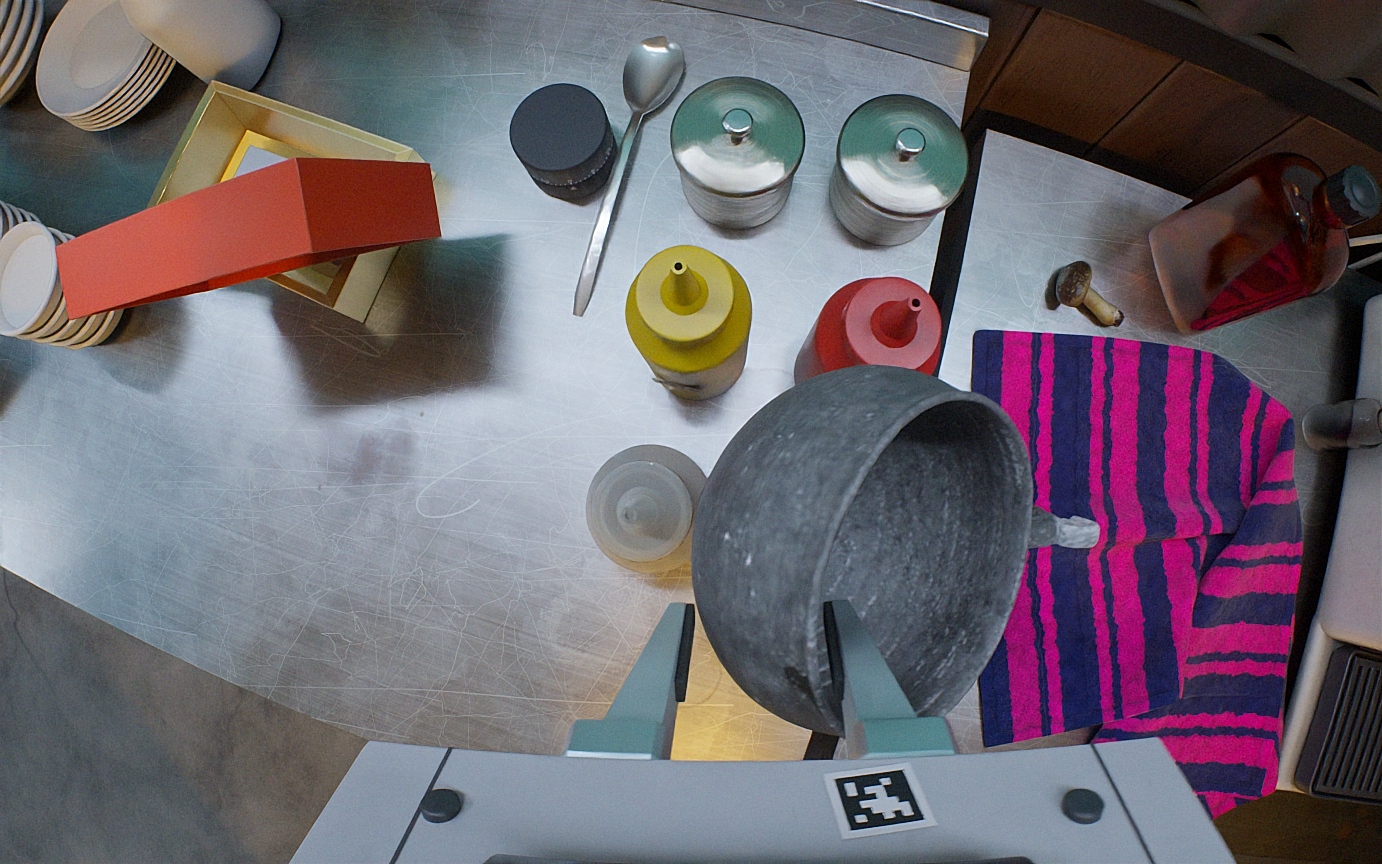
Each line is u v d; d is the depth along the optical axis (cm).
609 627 50.4
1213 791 49.2
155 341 54.9
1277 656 48.5
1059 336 52.8
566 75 52.6
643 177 51.6
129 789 143.7
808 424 16.3
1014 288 53.7
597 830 10.0
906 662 21.0
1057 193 53.7
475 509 51.6
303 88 54.7
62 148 57.2
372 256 50.2
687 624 17.7
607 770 11.2
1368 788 45.1
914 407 15.7
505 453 51.6
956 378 53.9
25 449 55.9
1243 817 49.6
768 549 15.6
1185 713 49.6
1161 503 50.7
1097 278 53.1
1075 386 52.5
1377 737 43.5
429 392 52.3
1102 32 42.5
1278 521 47.6
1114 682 50.7
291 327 53.6
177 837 142.0
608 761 11.4
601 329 51.4
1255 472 50.7
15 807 147.1
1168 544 51.2
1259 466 50.7
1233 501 50.4
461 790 10.9
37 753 146.8
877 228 46.8
